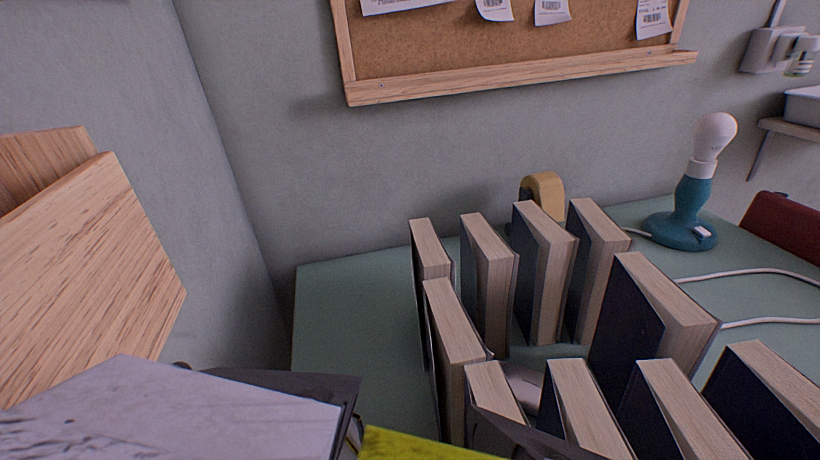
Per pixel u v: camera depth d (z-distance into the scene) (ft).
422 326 1.795
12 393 0.410
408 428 1.460
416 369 1.691
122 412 0.179
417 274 1.648
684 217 2.319
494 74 2.102
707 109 2.617
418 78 2.019
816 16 2.445
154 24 1.432
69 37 0.928
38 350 0.452
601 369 1.523
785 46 2.281
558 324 1.696
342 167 2.222
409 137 2.224
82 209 0.570
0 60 0.717
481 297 1.547
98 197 0.612
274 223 2.301
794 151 3.020
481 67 2.069
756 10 2.326
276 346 2.333
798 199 3.334
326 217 2.361
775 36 2.308
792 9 2.379
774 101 2.717
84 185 0.585
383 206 2.415
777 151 2.977
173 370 0.222
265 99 1.943
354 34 1.865
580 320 1.711
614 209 2.764
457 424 1.159
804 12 2.410
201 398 0.203
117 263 0.629
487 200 2.577
